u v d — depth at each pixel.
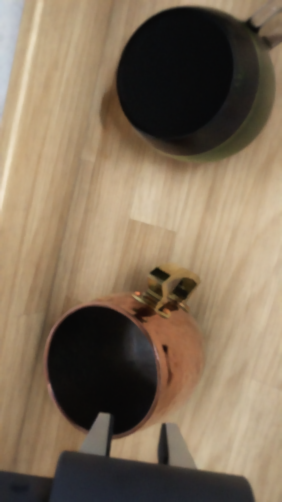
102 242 0.492
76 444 0.511
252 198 0.433
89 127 0.494
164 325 0.384
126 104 0.382
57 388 0.410
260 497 0.438
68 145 0.479
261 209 0.430
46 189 0.470
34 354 0.520
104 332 0.464
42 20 0.414
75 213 0.503
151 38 0.373
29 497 0.179
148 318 0.380
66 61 0.448
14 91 0.421
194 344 0.404
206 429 0.456
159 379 0.364
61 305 0.513
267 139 0.426
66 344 0.429
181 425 0.465
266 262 0.430
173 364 0.377
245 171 0.435
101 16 0.468
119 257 0.485
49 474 0.525
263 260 0.431
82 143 0.494
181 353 0.385
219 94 0.354
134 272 0.479
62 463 0.166
